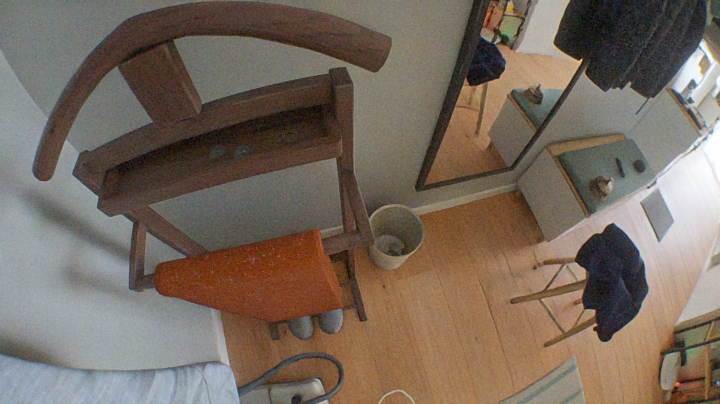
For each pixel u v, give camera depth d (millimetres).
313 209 976
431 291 1106
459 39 476
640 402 656
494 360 947
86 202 413
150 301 594
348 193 382
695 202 1398
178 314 721
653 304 969
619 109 866
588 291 651
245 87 462
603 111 854
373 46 205
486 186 1230
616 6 328
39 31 131
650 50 363
